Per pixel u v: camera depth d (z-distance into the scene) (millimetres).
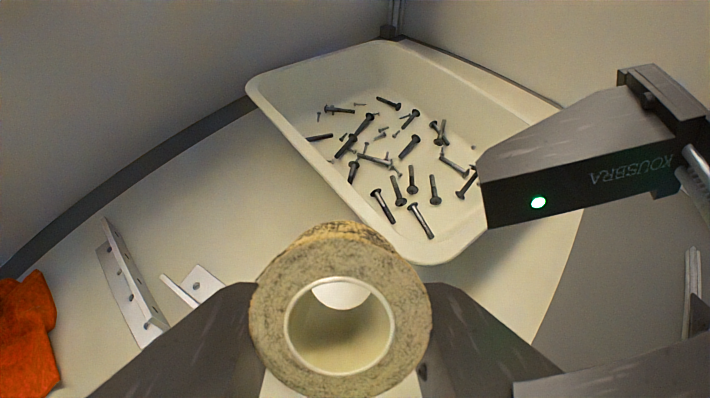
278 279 74
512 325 263
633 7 313
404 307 74
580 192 84
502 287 290
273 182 377
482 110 388
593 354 234
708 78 266
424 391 78
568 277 294
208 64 418
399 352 75
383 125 450
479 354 66
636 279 285
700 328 201
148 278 286
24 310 216
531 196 89
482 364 63
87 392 198
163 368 58
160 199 356
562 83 500
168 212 343
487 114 384
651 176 73
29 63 211
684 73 299
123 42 297
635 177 75
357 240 74
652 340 231
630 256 307
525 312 271
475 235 239
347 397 75
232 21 404
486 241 326
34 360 201
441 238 321
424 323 75
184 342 67
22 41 191
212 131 444
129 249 307
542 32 470
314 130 440
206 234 326
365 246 74
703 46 249
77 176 335
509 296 283
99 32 264
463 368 62
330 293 288
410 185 356
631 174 75
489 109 380
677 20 265
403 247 231
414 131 443
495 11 511
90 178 354
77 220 330
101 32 267
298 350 76
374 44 470
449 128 438
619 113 78
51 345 219
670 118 61
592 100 87
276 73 402
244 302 86
